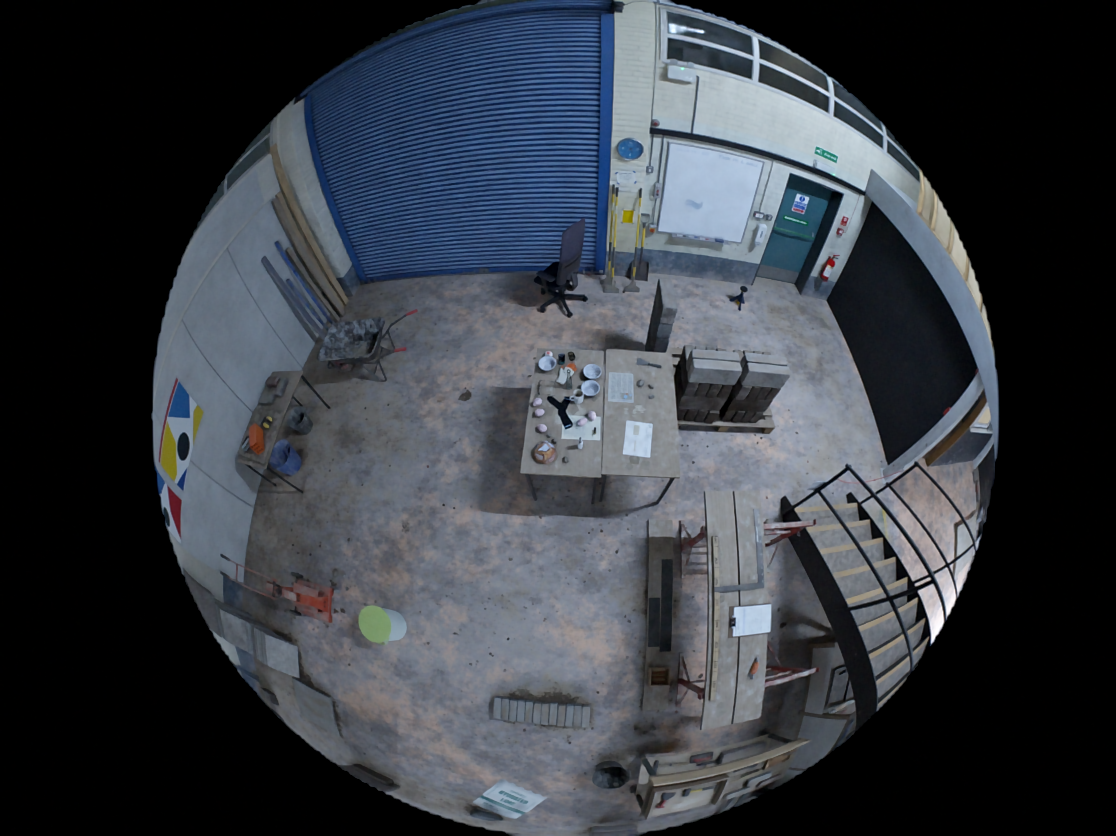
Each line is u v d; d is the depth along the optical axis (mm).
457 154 3469
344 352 3927
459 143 3337
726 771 1372
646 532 3265
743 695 1790
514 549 3194
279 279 3405
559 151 3486
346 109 2512
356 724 2090
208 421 2452
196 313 1998
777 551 3099
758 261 4632
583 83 2698
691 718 2321
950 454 3074
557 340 4420
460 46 2100
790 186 3670
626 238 4488
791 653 2543
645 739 2238
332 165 3263
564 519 3340
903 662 1138
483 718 2352
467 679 2552
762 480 3486
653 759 1991
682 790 1398
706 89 2595
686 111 2918
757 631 2032
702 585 2988
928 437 2578
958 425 3729
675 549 3174
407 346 4433
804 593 2849
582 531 3281
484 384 4106
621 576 3064
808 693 2170
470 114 3004
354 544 3146
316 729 1834
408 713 2294
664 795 1381
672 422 2985
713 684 1851
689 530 3260
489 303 4782
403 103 2707
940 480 3276
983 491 2744
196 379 2189
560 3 1458
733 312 4710
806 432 3758
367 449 3692
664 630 2763
